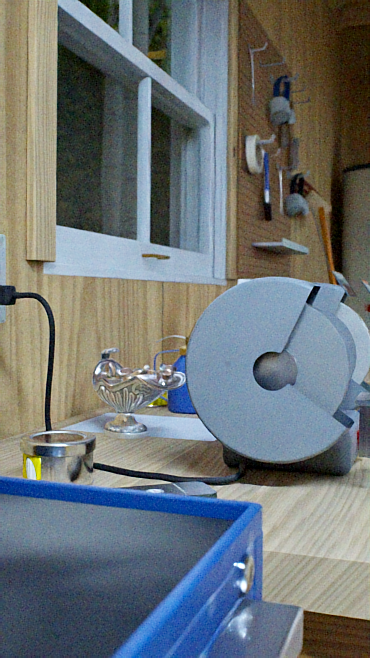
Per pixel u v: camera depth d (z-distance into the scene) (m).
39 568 0.368
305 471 0.819
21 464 0.853
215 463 0.869
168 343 1.646
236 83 2.090
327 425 0.715
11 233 1.026
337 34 4.271
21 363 1.060
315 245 3.621
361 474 0.819
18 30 1.027
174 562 0.379
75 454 0.736
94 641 0.290
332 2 4.070
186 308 1.760
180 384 0.967
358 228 4.000
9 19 1.004
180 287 1.715
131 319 1.442
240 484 0.772
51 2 1.083
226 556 0.373
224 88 2.053
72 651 0.281
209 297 1.937
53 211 1.108
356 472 0.829
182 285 1.728
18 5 1.025
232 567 0.385
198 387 0.756
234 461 0.843
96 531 0.428
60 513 0.463
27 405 1.078
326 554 0.562
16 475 0.800
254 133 2.270
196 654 0.328
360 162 4.507
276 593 0.569
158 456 0.905
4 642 0.288
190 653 0.320
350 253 4.058
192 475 0.810
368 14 4.147
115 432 1.018
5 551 0.392
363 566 0.546
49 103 1.087
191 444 0.980
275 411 0.731
